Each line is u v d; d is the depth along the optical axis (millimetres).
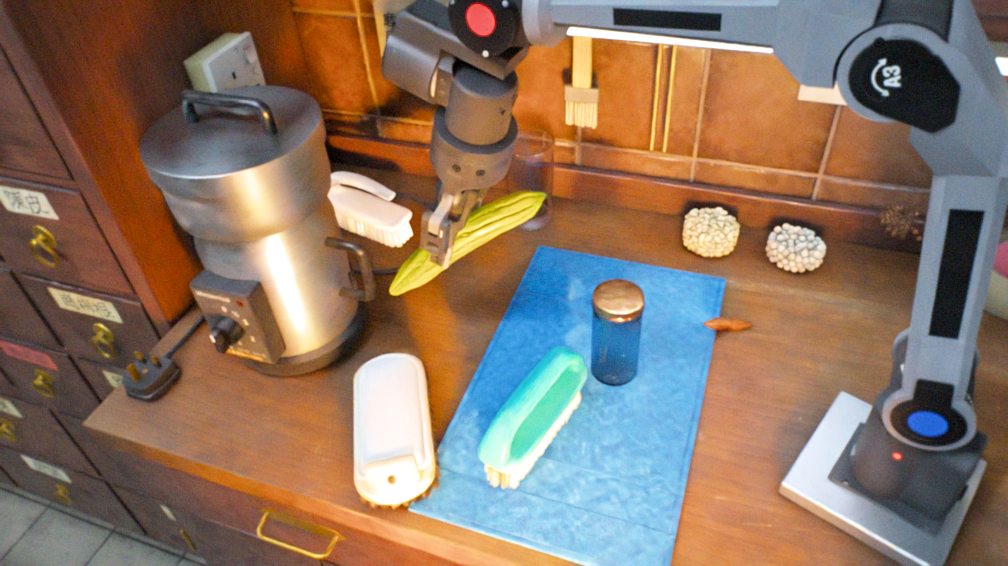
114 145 756
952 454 569
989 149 413
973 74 385
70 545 1619
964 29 399
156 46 783
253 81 891
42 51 660
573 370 727
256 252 696
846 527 625
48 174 757
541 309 857
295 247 707
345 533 775
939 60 385
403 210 965
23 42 641
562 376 725
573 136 975
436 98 600
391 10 939
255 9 922
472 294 891
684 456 694
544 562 628
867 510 625
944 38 387
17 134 729
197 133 670
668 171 960
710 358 789
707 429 721
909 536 605
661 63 828
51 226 824
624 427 723
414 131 1065
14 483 1613
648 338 811
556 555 631
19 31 635
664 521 645
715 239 887
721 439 711
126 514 1461
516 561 631
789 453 694
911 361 525
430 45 567
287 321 750
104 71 727
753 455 695
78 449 1303
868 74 407
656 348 799
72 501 1538
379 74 1019
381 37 971
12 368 1155
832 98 816
